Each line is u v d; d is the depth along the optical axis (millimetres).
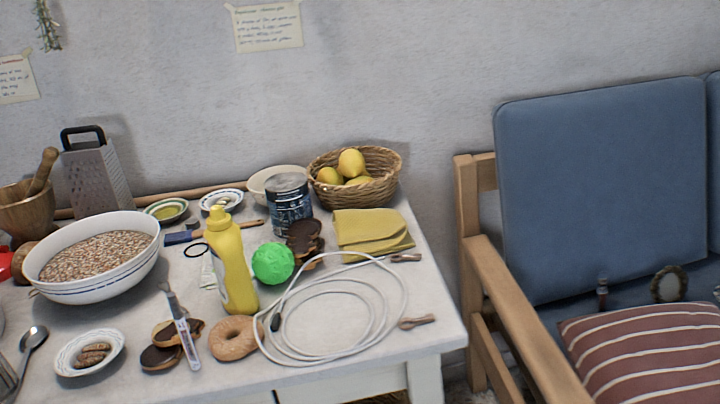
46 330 839
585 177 1390
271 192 1074
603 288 1341
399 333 849
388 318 883
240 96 1267
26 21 1076
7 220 1016
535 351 1073
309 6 1250
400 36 1335
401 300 924
